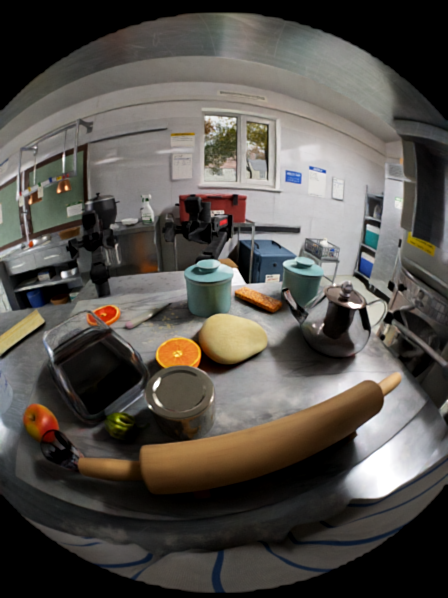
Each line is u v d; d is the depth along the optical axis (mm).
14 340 362
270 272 2080
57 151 1345
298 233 2594
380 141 1911
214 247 825
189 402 213
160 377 241
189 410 202
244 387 309
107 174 1769
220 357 332
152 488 127
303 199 2365
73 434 202
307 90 1311
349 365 333
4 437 142
